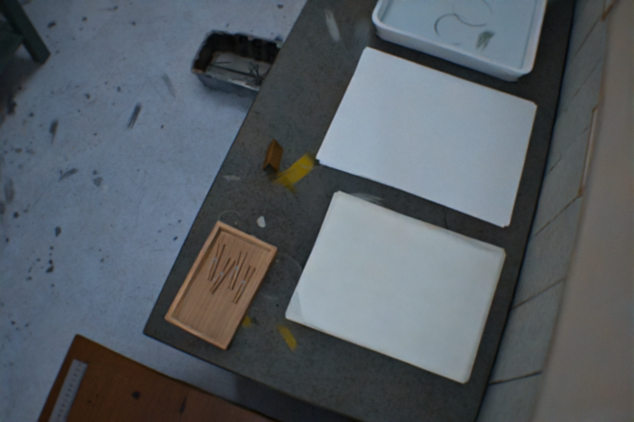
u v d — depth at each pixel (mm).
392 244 1001
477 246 1002
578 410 245
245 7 2294
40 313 1798
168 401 909
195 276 982
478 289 972
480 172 1069
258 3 2303
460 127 1106
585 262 312
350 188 1060
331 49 1181
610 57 385
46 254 1879
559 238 851
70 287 1836
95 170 2004
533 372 742
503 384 854
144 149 2038
